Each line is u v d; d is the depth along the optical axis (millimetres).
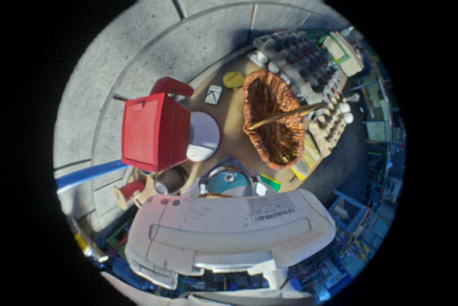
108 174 187
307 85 167
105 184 185
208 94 243
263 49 165
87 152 74
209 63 227
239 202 88
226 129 269
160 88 85
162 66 135
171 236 53
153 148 75
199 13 59
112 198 269
